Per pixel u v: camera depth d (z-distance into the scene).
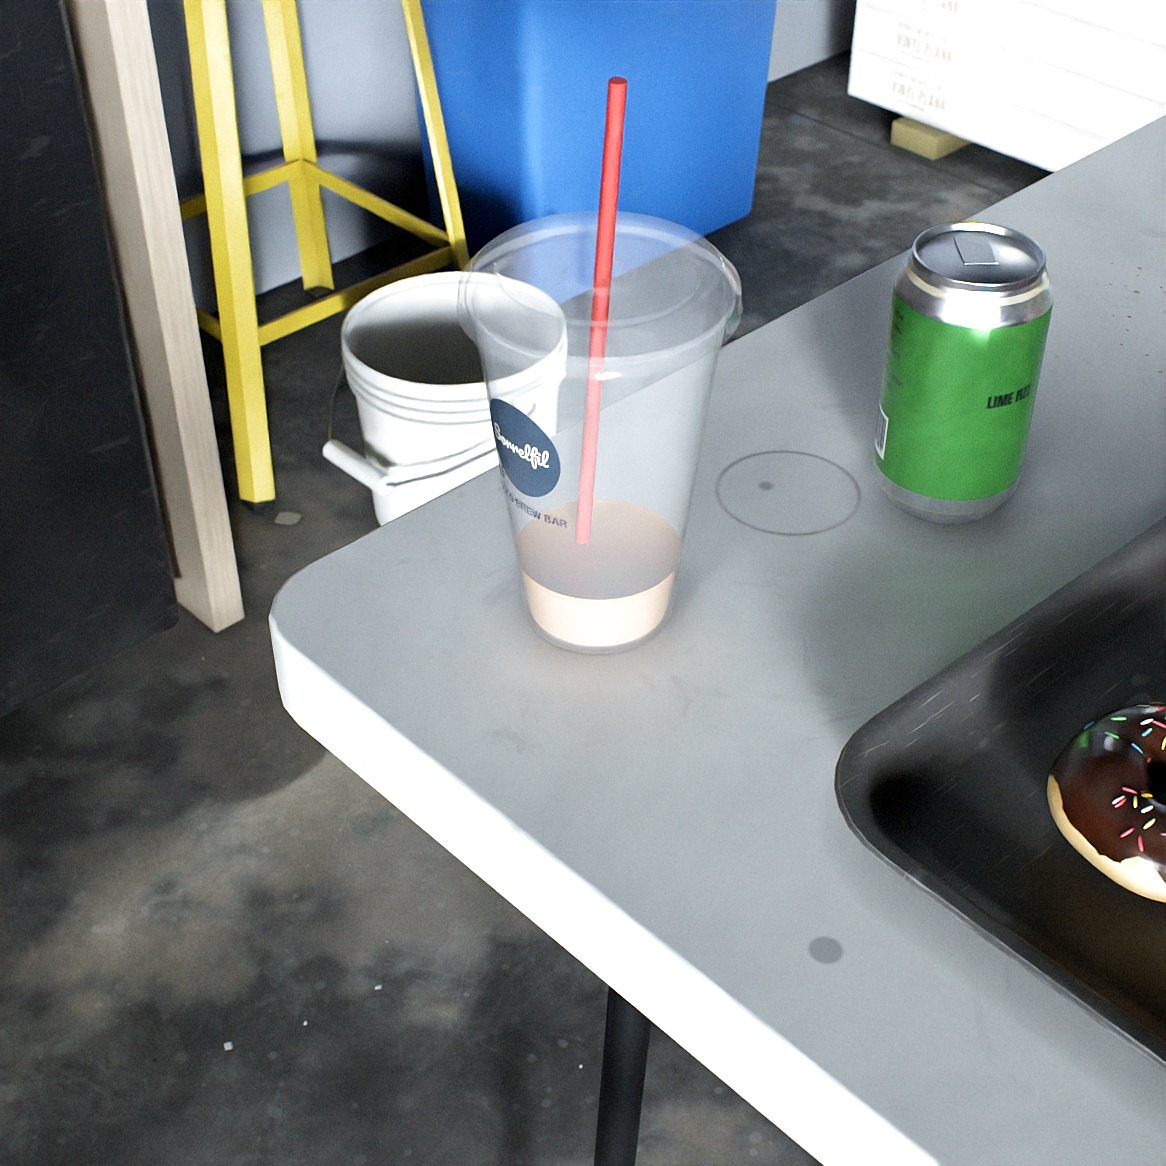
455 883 1.588
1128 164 1.062
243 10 2.207
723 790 0.649
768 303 2.409
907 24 2.722
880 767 0.639
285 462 2.113
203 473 1.747
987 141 2.707
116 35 1.457
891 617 0.726
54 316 1.529
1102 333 0.905
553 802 0.644
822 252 2.524
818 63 3.068
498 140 2.258
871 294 0.938
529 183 2.259
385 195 2.515
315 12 2.285
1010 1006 0.571
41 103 1.427
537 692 0.691
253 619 1.882
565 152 2.262
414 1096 1.410
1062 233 0.992
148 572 1.744
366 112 2.421
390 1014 1.474
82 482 1.635
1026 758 0.656
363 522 2.018
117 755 1.719
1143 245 0.980
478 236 2.395
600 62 2.224
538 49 2.138
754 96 2.480
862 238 2.557
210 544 1.799
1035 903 0.601
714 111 2.434
